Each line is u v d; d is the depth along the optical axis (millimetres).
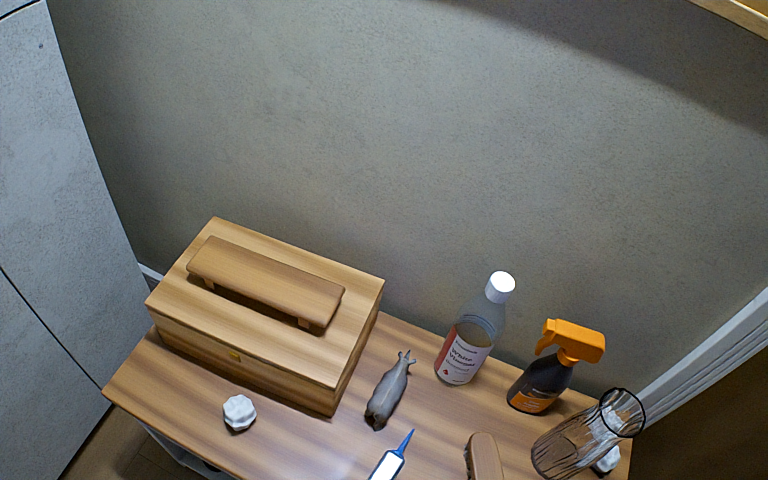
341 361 605
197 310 618
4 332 618
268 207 760
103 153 848
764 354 560
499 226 601
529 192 545
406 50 476
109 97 717
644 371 687
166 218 923
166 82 641
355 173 633
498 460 623
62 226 677
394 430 673
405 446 628
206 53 575
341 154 618
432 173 583
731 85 362
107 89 704
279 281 626
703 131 404
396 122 548
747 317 509
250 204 774
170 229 948
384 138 572
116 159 844
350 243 744
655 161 450
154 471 964
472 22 427
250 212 790
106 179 915
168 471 971
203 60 586
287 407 670
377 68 505
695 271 521
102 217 765
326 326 601
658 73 387
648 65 386
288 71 551
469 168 556
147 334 704
